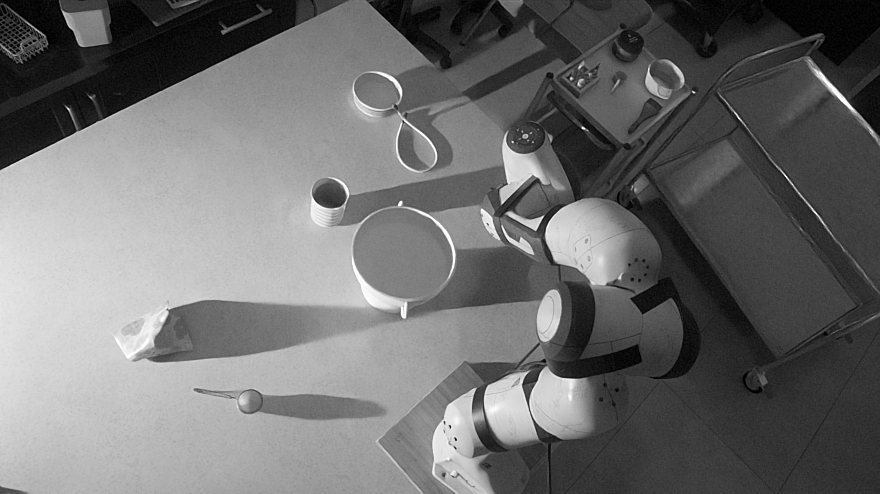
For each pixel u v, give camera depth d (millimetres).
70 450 1240
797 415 2649
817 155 2271
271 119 1690
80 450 1244
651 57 2257
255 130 1664
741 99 2311
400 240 1495
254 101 1703
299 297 1488
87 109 1712
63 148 1519
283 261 1519
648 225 2919
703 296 2812
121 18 1664
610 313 798
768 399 2652
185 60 1844
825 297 2653
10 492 1185
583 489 2306
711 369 2654
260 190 1589
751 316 2507
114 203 1487
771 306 2566
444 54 3005
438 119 1818
